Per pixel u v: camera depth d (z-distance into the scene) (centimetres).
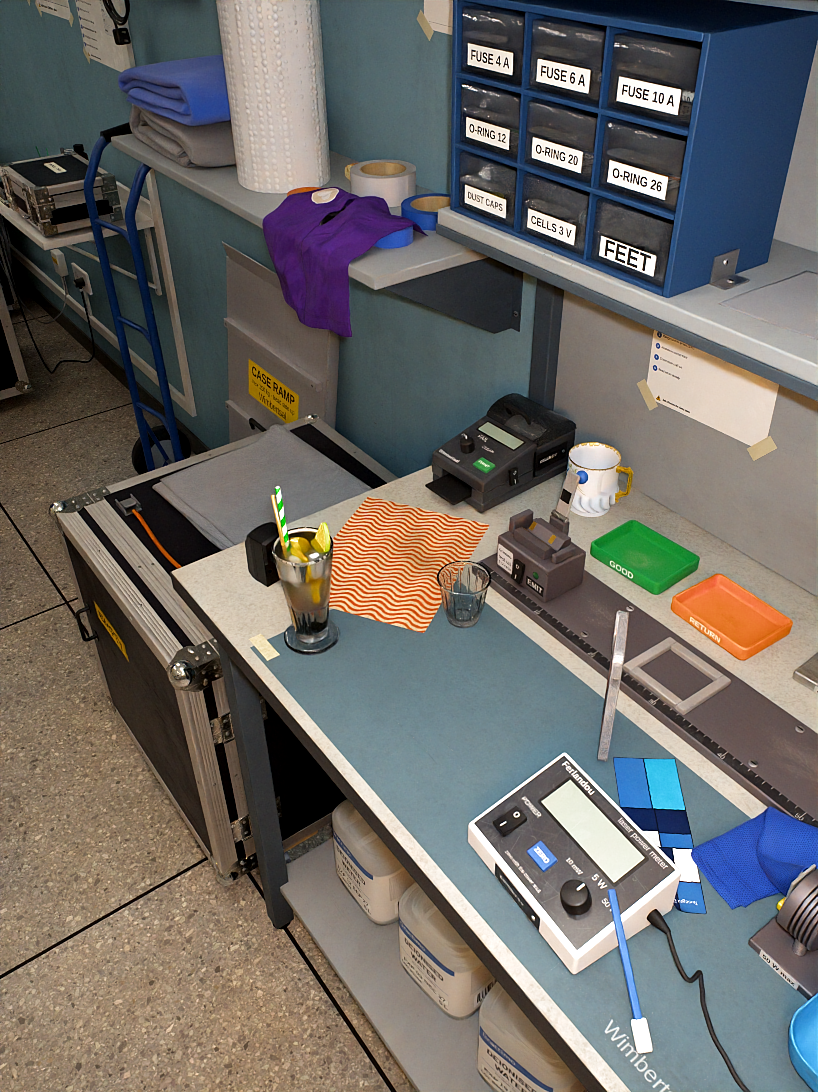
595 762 105.8
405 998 161.9
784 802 99.5
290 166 166.6
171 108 178.0
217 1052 168.9
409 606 127.3
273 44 154.9
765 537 131.2
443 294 152.2
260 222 159.7
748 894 92.0
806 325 93.3
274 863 174.4
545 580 123.2
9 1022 173.9
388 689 115.2
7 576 278.0
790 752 104.9
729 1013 83.4
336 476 192.2
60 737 228.1
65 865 199.9
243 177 170.5
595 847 90.4
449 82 155.4
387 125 173.3
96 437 341.4
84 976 180.5
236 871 186.2
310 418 217.1
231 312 250.8
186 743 166.8
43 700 237.9
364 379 215.1
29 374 382.0
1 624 261.1
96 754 223.7
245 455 202.2
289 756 178.9
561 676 116.6
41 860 200.9
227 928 187.8
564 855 90.6
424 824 99.5
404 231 145.5
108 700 222.7
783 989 85.1
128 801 212.7
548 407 157.3
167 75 179.3
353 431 229.0
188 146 178.7
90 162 249.8
